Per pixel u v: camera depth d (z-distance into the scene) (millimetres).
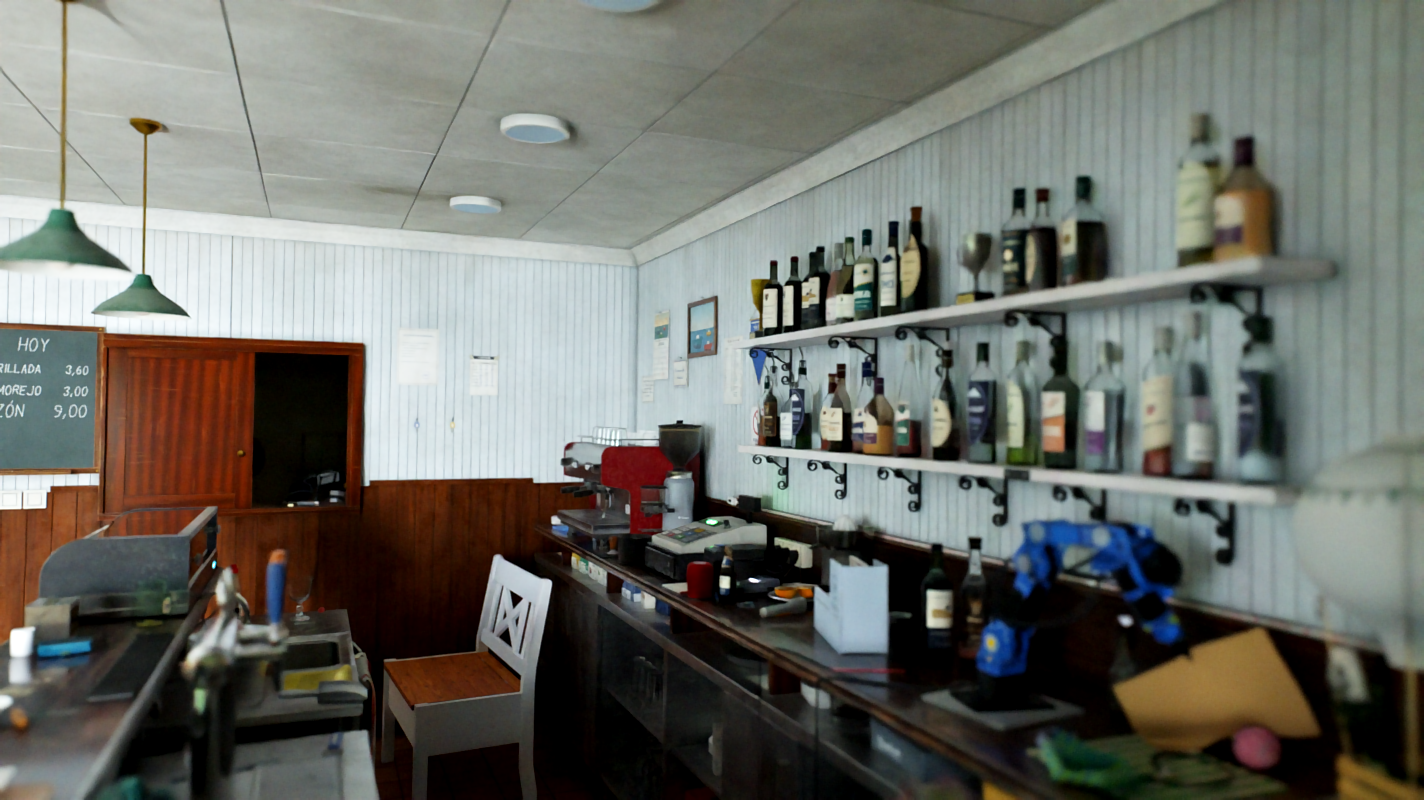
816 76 2661
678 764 3355
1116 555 1769
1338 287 1745
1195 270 1795
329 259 4888
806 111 2965
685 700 3368
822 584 3011
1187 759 1752
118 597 2782
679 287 4878
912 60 2537
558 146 3386
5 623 4361
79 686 2130
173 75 2743
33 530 4403
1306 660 1767
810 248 3587
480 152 3480
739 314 4179
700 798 3349
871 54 2498
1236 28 1949
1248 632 1725
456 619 5101
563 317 5345
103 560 2770
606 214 4522
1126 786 1602
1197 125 1891
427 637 5043
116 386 4504
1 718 1915
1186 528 2030
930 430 2868
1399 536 1358
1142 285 1907
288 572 4796
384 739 4580
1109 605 2192
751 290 3737
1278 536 1841
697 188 3982
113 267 2134
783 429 3476
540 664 5076
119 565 2784
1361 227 1711
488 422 5179
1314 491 1482
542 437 5290
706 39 2410
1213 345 1978
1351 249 1726
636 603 3895
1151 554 1771
